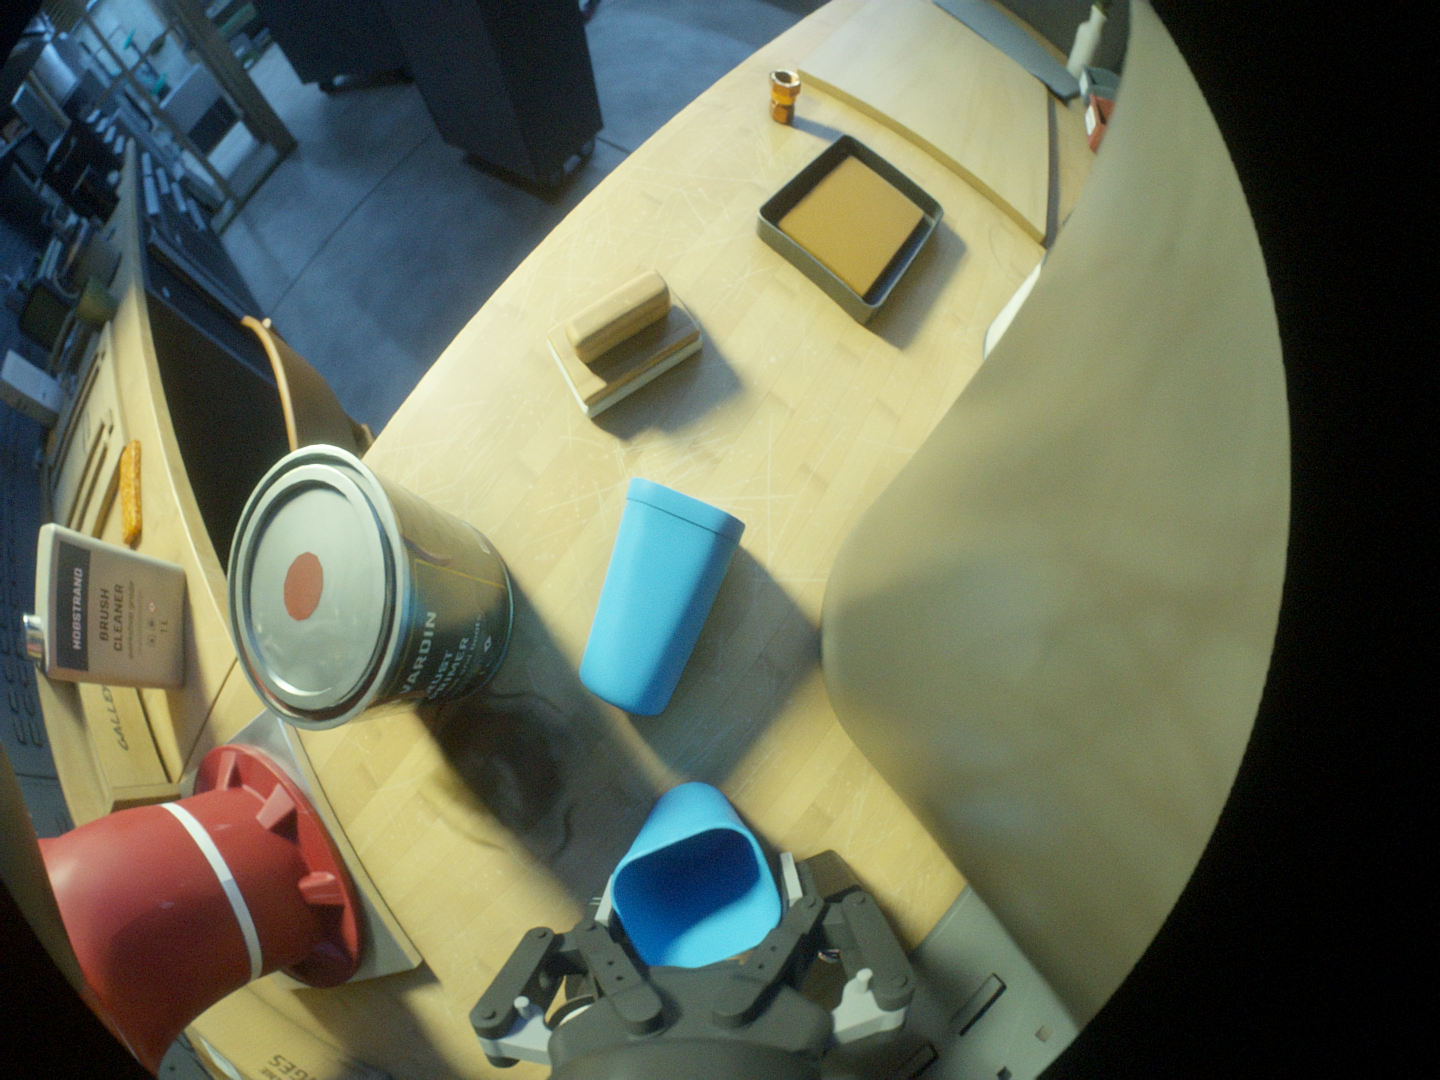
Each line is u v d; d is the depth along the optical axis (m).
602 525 0.295
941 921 0.175
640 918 0.162
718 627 0.268
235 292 1.429
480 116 1.318
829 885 0.180
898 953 0.078
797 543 0.273
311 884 0.222
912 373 0.285
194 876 0.147
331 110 2.201
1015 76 0.338
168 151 2.275
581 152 1.580
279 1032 0.178
